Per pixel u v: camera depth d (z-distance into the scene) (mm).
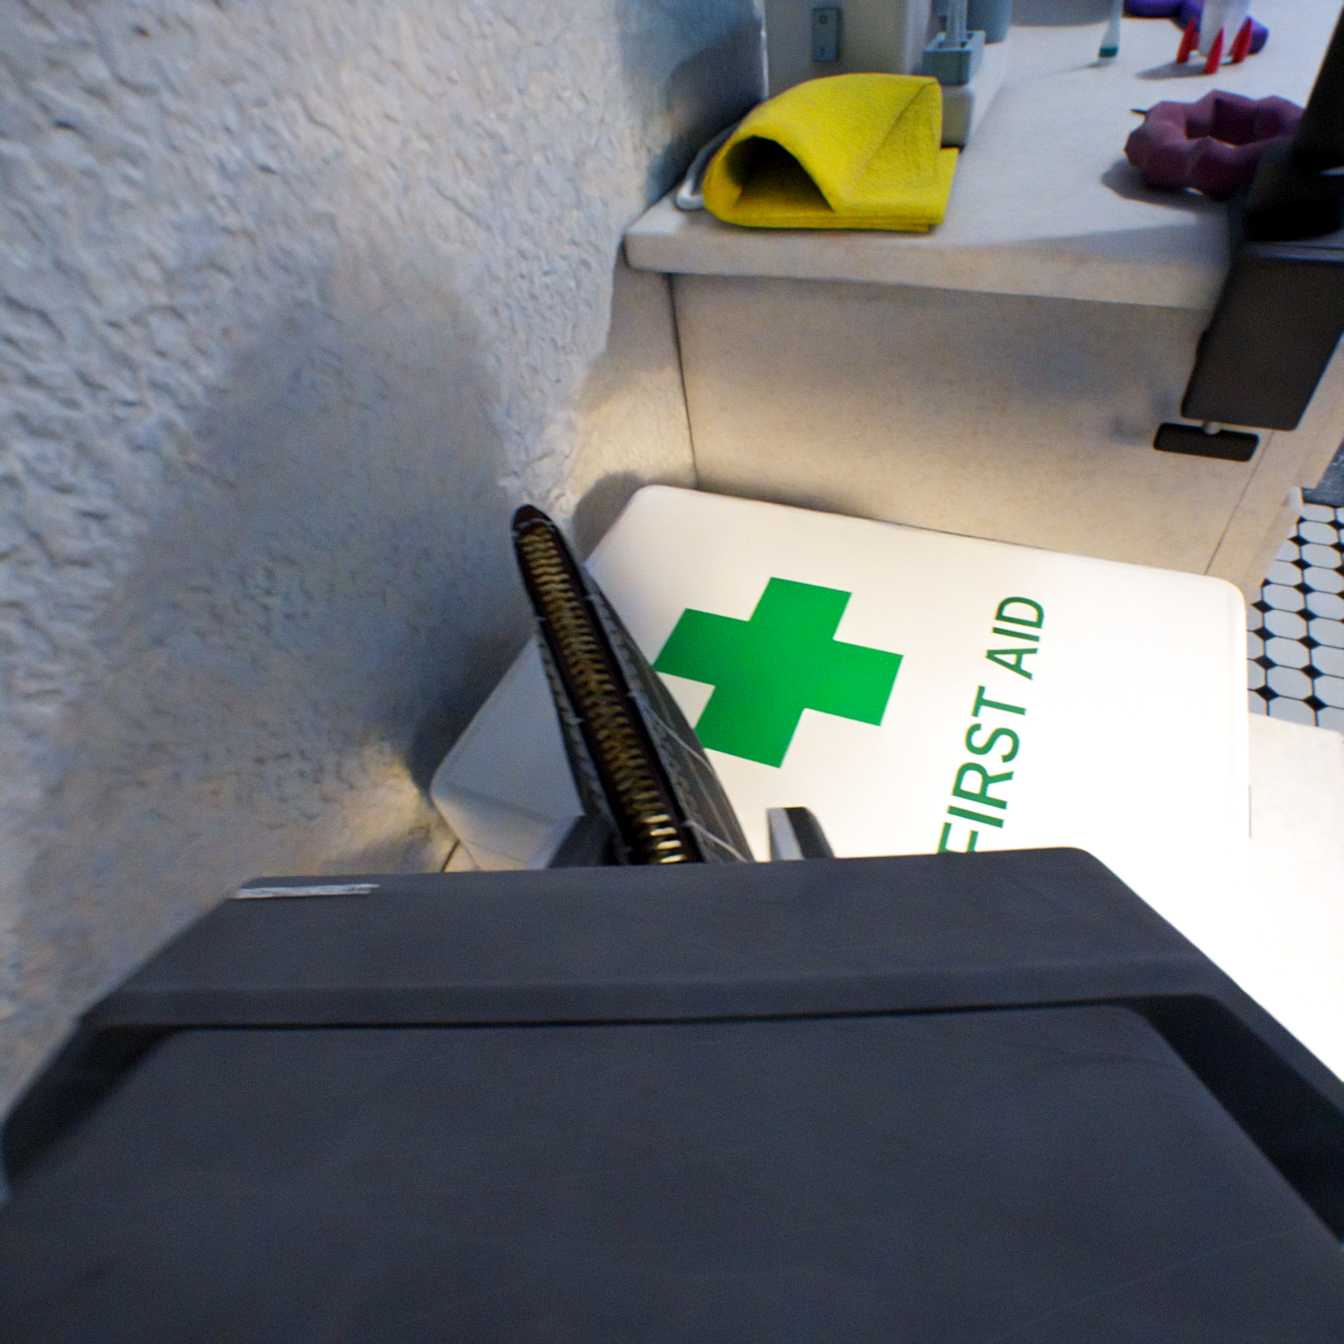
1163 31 522
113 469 195
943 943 65
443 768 286
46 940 205
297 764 276
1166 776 247
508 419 341
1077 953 62
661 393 470
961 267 331
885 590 316
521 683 308
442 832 367
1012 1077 52
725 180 374
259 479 236
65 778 201
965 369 412
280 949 70
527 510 186
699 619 318
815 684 289
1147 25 537
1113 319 364
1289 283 274
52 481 183
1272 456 380
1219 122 349
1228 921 215
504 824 270
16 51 155
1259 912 306
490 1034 61
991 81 413
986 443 439
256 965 67
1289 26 500
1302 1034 275
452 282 290
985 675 282
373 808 318
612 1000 62
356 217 244
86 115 170
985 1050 55
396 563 299
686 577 336
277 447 239
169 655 222
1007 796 250
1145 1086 51
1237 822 234
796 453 496
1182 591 296
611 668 164
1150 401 385
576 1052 58
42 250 169
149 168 185
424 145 262
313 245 233
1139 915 67
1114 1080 51
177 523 215
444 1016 62
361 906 78
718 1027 60
